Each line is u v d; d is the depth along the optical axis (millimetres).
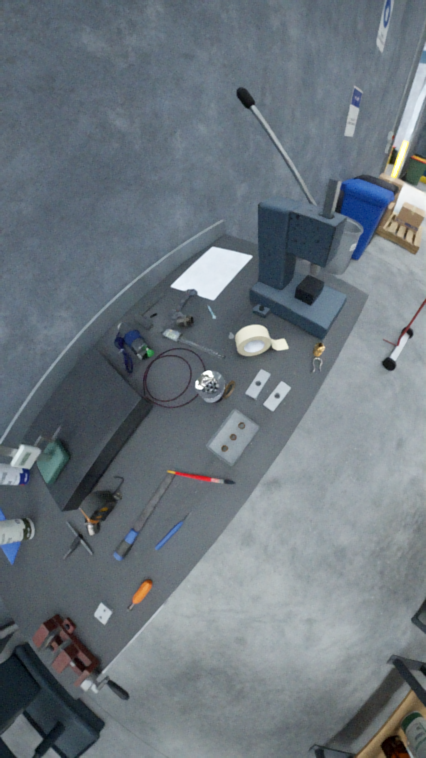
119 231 519
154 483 451
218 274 758
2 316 317
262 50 299
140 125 318
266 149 743
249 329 531
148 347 571
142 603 305
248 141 637
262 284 649
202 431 513
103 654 208
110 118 249
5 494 367
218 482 461
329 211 366
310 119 761
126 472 457
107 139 287
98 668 181
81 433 421
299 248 463
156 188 518
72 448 403
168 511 424
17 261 294
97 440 418
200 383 490
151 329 647
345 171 1605
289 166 373
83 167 295
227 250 832
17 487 387
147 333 641
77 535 354
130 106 257
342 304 623
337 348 621
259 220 453
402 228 2538
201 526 413
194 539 398
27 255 310
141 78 211
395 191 1588
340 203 2056
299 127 762
